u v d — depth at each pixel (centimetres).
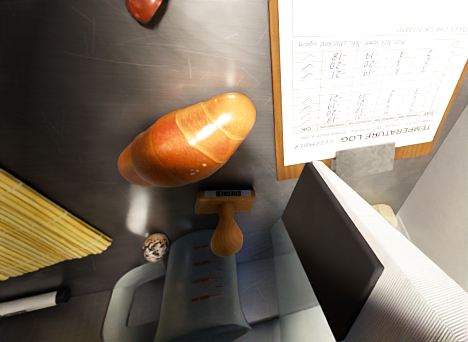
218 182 34.3
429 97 36.9
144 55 22.5
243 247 45.6
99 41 20.9
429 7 28.2
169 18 21.5
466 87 38.8
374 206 51.2
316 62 27.8
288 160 35.5
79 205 29.6
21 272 31.4
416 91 35.3
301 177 7.1
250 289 46.2
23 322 35.9
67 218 29.3
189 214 36.3
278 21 24.1
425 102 37.3
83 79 22.1
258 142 32.4
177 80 24.7
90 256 35.0
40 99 22.0
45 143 24.3
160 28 21.7
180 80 24.8
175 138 23.4
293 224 6.9
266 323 45.6
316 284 5.9
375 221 5.7
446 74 35.2
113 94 23.6
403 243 5.4
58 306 37.9
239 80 26.7
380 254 5.0
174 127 23.6
